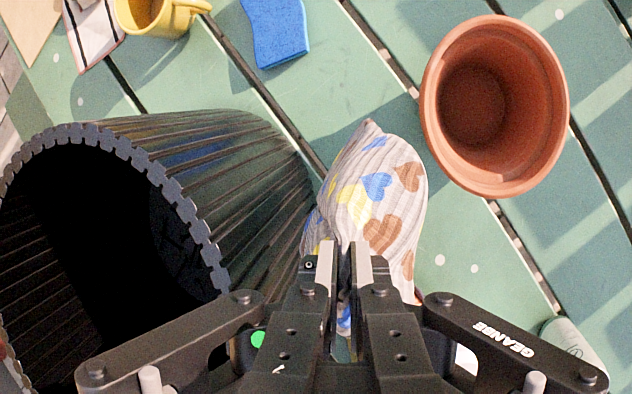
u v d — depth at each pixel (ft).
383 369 0.287
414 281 1.918
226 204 1.000
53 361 1.149
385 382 0.261
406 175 0.647
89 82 1.960
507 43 1.396
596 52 1.656
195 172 0.957
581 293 1.831
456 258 1.879
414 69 1.778
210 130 1.308
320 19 1.790
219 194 0.994
